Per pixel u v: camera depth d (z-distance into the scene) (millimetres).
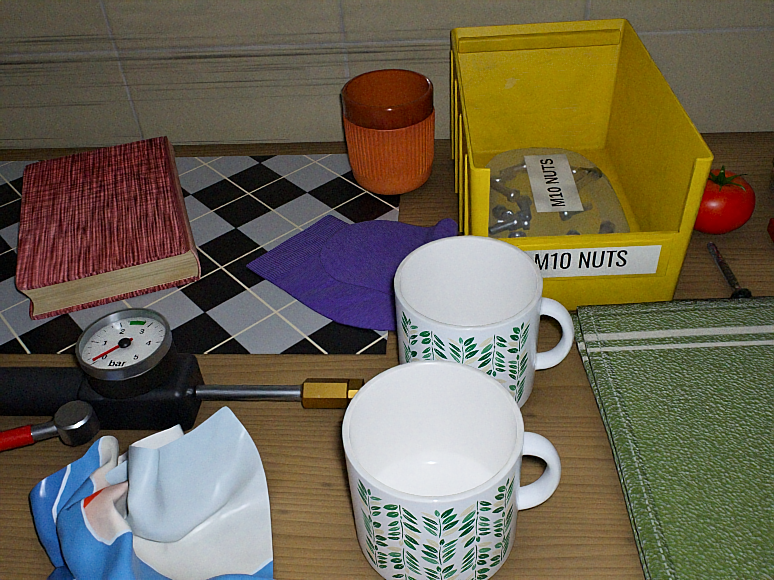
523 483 441
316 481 451
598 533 413
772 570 381
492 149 720
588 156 706
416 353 449
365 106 619
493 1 670
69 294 575
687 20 670
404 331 450
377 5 679
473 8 675
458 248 486
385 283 577
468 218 534
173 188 655
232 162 743
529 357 455
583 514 423
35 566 419
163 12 696
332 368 521
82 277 566
